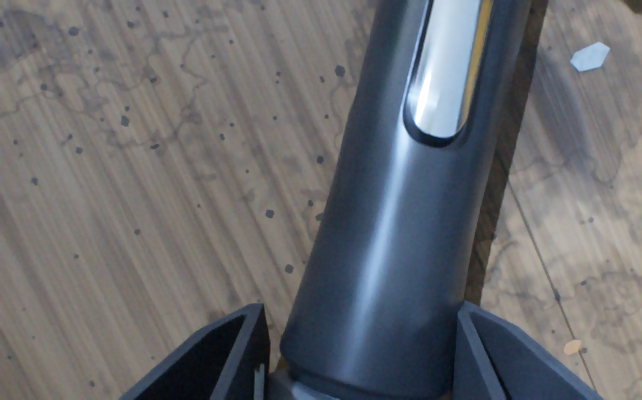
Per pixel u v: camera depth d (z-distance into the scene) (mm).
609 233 143
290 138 138
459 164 108
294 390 113
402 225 106
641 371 146
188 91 137
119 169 137
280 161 139
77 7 134
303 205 140
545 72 139
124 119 136
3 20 134
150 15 135
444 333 111
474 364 98
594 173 142
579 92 140
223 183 138
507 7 108
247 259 140
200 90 137
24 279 138
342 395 107
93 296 139
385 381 105
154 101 136
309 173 139
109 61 135
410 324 106
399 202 106
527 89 140
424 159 106
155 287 140
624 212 143
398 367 106
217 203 139
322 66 137
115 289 139
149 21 135
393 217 106
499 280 143
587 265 143
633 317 145
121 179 137
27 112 135
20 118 136
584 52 139
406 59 107
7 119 135
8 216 137
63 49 135
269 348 128
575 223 142
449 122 102
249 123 138
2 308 139
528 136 140
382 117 108
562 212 142
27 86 135
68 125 136
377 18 114
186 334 141
